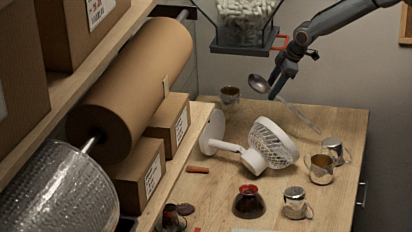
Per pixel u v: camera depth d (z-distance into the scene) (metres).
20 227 1.163
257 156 2.594
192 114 2.223
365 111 2.998
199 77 3.190
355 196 2.528
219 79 3.170
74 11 1.257
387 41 2.897
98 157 1.612
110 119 1.553
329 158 2.596
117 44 1.381
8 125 1.058
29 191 1.227
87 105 1.551
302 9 2.920
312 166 2.566
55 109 1.175
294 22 2.955
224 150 2.795
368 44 2.923
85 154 1.503
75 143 1.609
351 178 2.613
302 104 3.065
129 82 1.639
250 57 3.081
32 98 1.111
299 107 3.045
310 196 2.534
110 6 1.409
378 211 3.301
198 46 3.116
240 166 2.702
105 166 1.826
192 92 3.129
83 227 1.263
